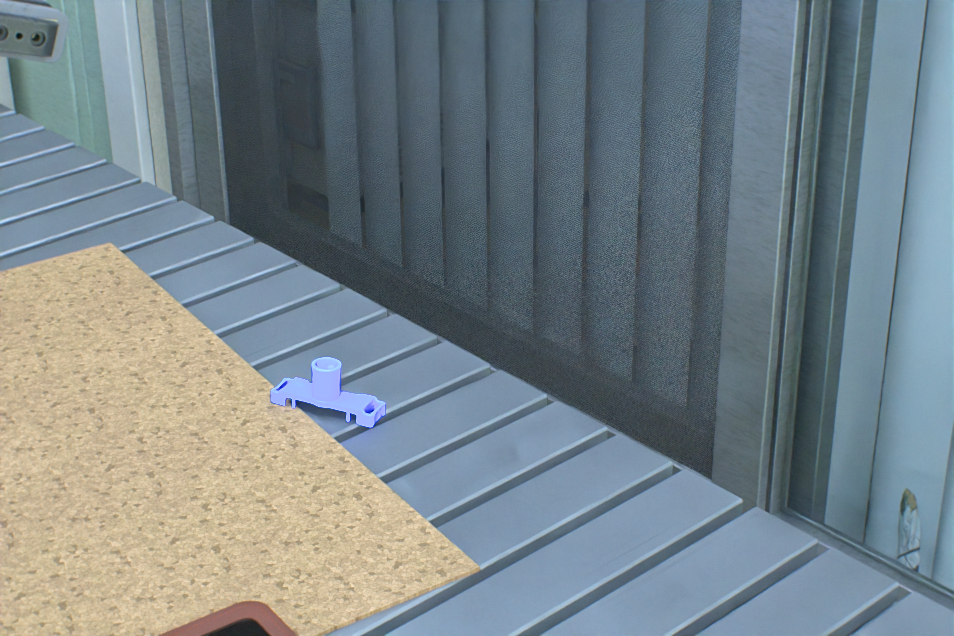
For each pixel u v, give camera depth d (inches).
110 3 76.39
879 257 58.40
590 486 36.38
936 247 56.75
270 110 73.83
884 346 59.06
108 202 50.24
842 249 55.08
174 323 43.09
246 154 76.55
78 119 84.09
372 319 43.67
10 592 33.05
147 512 35.48
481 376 41.16
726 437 58.25
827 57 52.70
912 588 55.56
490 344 67.21
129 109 78.29
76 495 36.08
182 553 34.16
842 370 61.77
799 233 54.47
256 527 34.96
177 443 37.92
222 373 40.75
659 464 37.13
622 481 36.54
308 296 44.66
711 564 33.82
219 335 43.00
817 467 58.92
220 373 40.75
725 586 33.16
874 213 58.13
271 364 41.81
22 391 40.07
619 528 34.97
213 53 75.73
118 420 38.84
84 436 38.23
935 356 58.12
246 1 76.53
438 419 38.93
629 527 35.00
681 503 35.76
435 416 39.05
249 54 73.72
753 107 52.43
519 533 34.84
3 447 37.84
